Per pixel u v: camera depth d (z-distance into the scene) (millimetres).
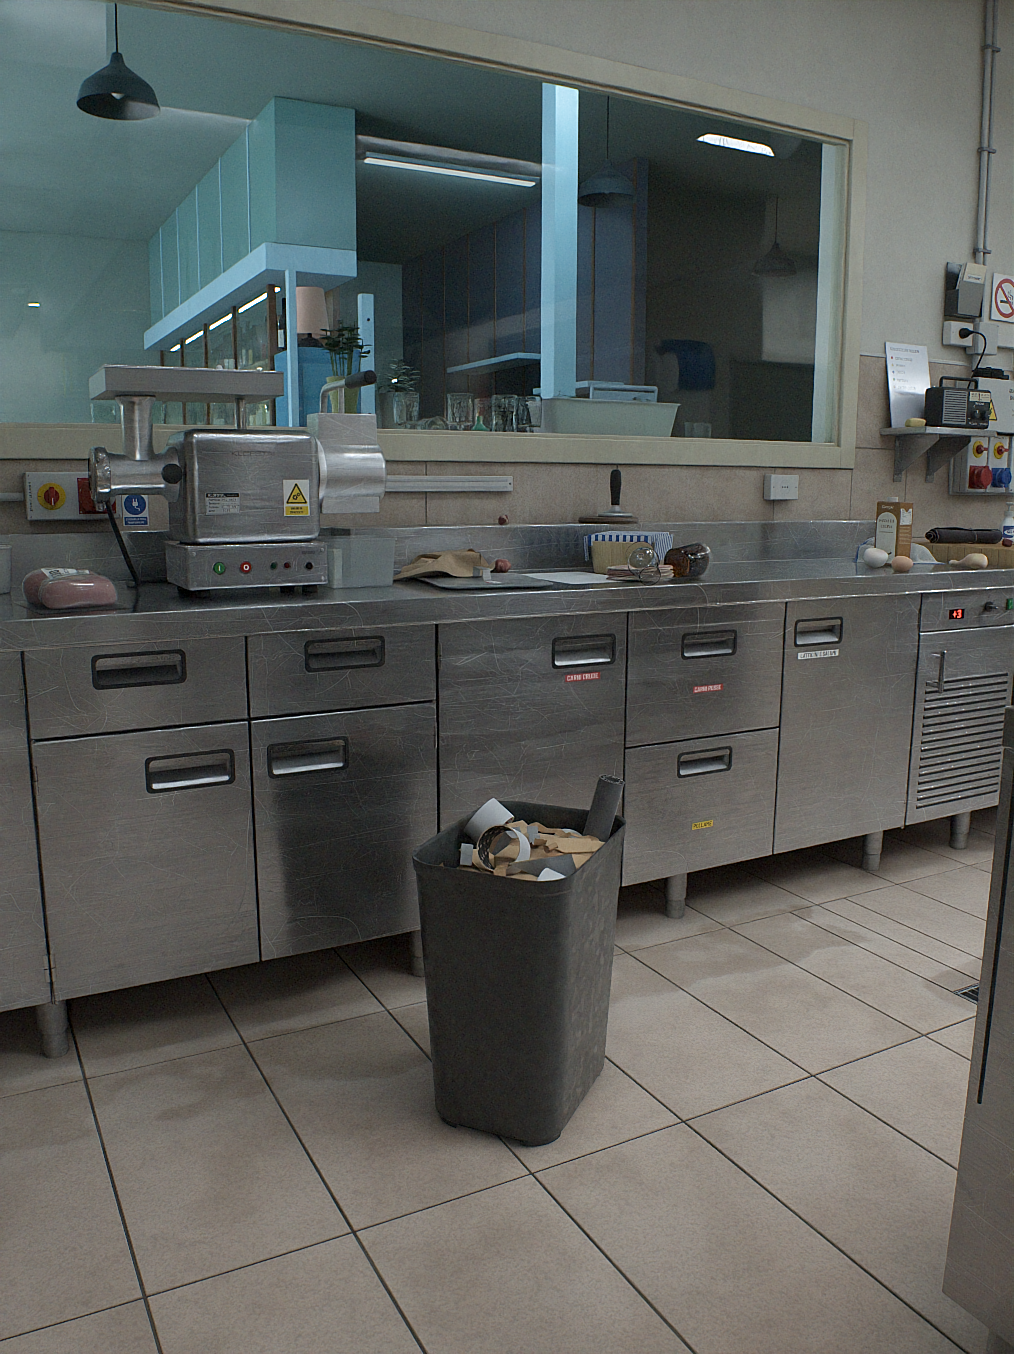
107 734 1934
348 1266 1498
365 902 2230
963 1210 1203
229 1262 1501
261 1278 1471
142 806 1978
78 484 2400
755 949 2560
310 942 2185
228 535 2158
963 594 2961
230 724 2032
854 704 2820
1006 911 1126
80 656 1882
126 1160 1733
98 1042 2110
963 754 3070
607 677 2427
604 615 2396
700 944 2590
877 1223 1582
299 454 2196
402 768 2220
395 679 2180
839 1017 2223
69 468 2443
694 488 3294
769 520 3352
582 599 2338
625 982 2391
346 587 2371
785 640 2667
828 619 2722
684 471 3265
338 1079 1990
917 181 3542
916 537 3799
